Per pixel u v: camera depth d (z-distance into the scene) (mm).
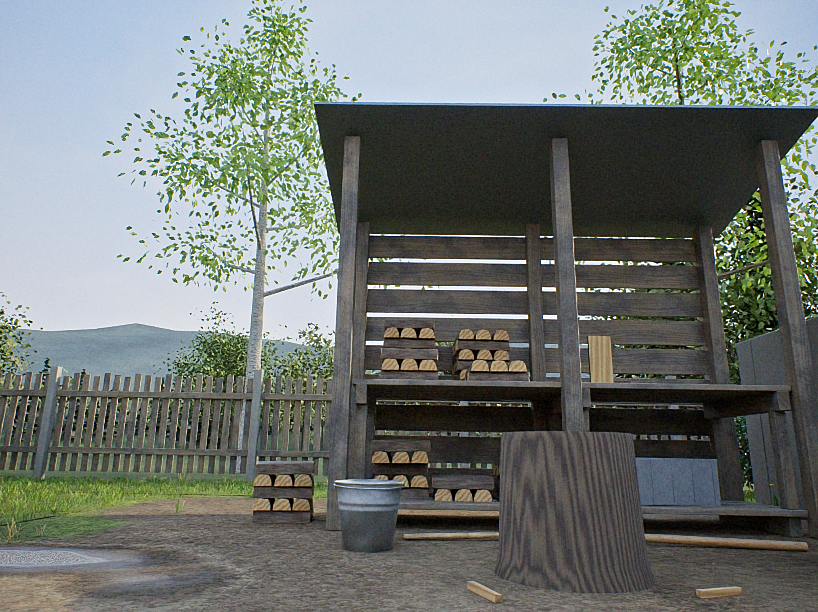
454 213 4044
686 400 3595
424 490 3149
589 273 4051
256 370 6833
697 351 3907
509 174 3672
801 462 2931
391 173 3685
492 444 3770
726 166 3569
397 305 4009
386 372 3159
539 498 1762
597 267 4062
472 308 3998
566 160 3291
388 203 3959
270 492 3132
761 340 4190
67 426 6783
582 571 1662
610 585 1647
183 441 6727
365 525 2235
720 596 1617
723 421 3703
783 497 2938
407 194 3869
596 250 4093
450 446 3770
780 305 3117
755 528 3174
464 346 3559
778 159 3279
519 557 1766
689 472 3073
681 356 3900
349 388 2985
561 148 3310
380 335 3957
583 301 4002
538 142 3417
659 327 3951
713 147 3426
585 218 4067
